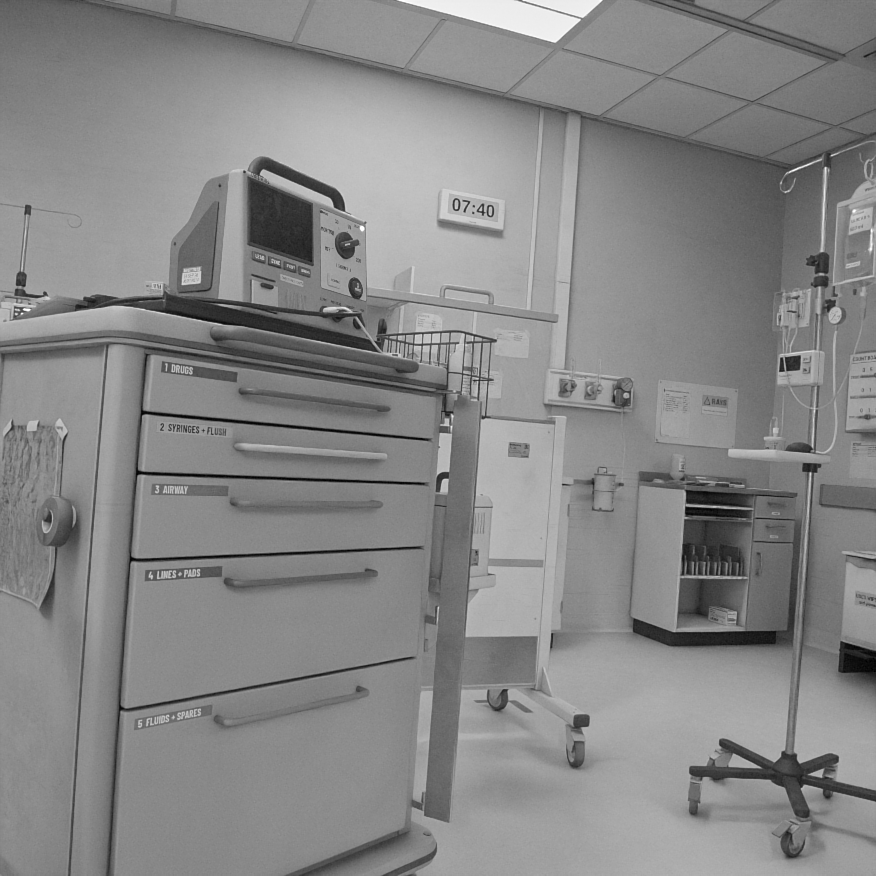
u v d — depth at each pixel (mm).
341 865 1493
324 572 1435
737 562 4753
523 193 4711
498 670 2843
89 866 1151
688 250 5102
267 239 1420
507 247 4677
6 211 3796
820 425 4956
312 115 4290
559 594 4281
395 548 1717
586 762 2687
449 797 1611
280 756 1378
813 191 5139
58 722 1223
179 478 1219
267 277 1417
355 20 3930
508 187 4678
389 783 1576
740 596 4772
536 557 2892
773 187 5333
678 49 3967
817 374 2318
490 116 4638
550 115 4769
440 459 2767
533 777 2526
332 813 1470
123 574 1177
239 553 1303
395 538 1562
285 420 1360
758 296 5291
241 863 1325
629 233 4954
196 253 1434
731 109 4576
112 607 1166
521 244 4707
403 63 4341
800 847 2092
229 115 4144
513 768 2590
